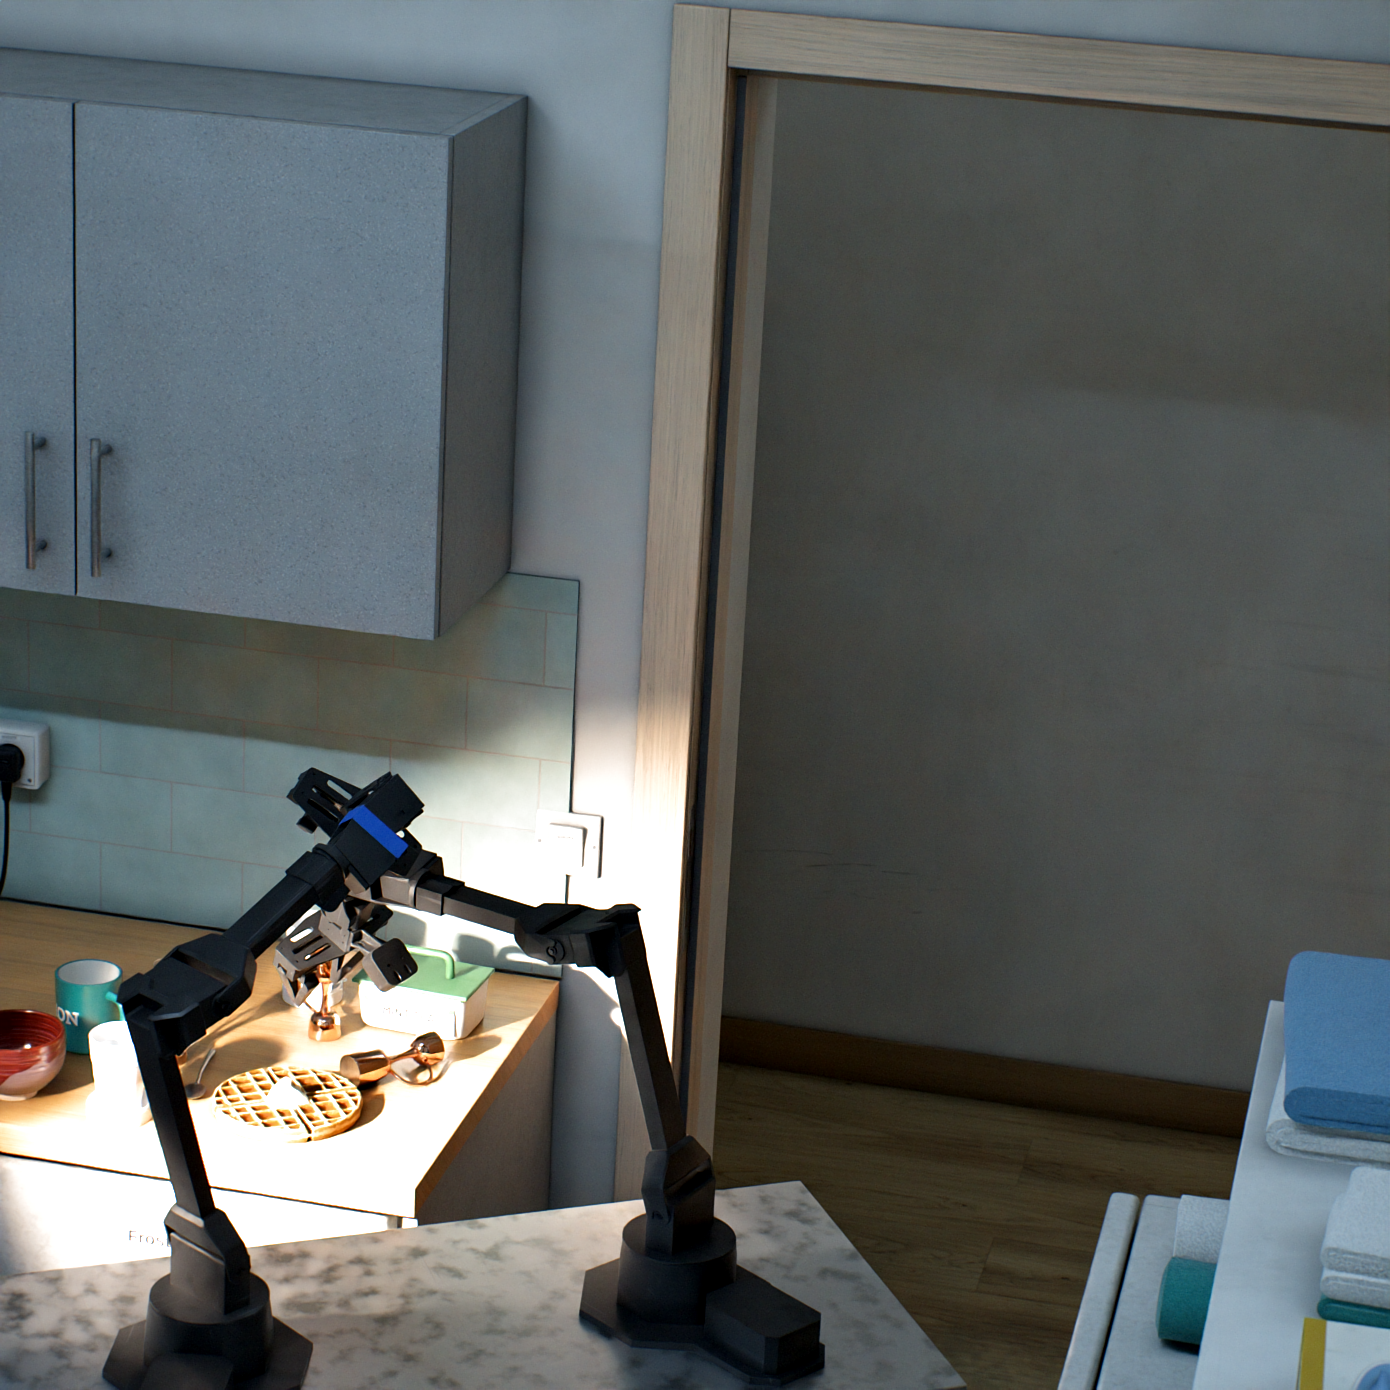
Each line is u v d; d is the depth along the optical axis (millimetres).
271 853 4596
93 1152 4060
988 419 5988
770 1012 6429
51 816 4656
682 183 4183
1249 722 6047
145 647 4546
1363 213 5734
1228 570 5972
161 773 4597
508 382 4278
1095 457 5965
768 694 6237
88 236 4046
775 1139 6178
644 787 4438
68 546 4175
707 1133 4816
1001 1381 5422
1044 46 4034
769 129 4373
